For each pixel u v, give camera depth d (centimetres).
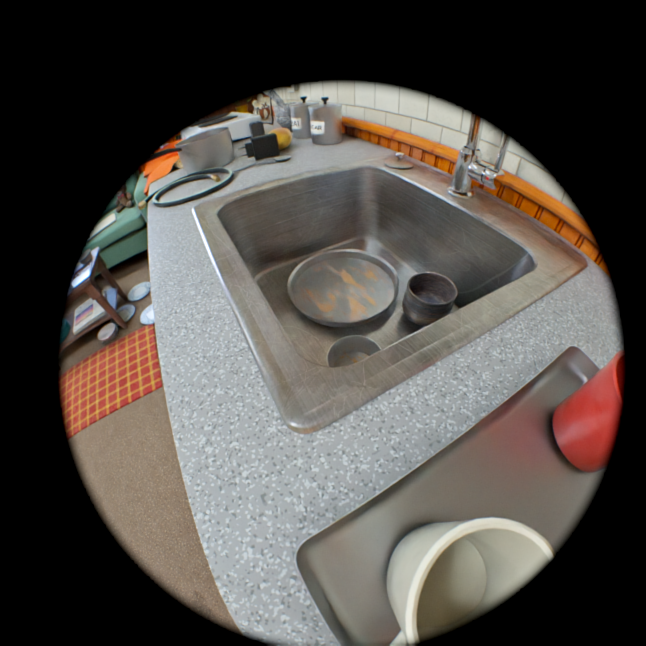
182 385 22.3
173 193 49.5
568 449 16.5
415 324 47.8
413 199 47.4
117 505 93.8
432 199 43.6
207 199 45.2
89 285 117.5
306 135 67.4
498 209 39.4
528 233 35.2
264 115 92.8
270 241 53.7
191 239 36.6
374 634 12.3
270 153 56.8
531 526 15.1
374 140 62.6
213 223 38.6
